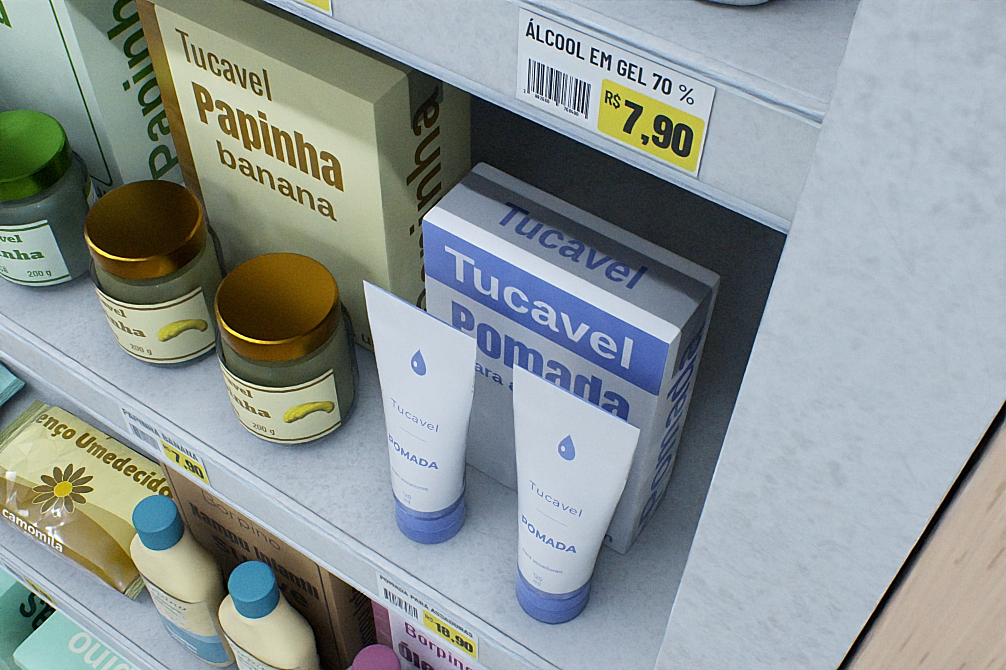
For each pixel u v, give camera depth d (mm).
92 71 578
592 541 452
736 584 204
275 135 514
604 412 394
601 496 428
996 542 157
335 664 777
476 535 534
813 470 169
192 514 740
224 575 794
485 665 529
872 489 165
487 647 512
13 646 998
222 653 775
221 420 572
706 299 420
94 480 849
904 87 119
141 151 636
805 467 170
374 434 569
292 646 677
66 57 577
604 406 454
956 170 122
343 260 554
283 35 487
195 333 571
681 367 438
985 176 120
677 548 531
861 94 122
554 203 448
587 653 498
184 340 571
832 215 135
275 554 692
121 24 581
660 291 419
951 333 137
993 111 115
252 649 684
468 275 448
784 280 147
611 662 495
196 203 551
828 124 127
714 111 285
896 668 192
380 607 646
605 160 701
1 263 603
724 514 191
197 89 526
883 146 125
